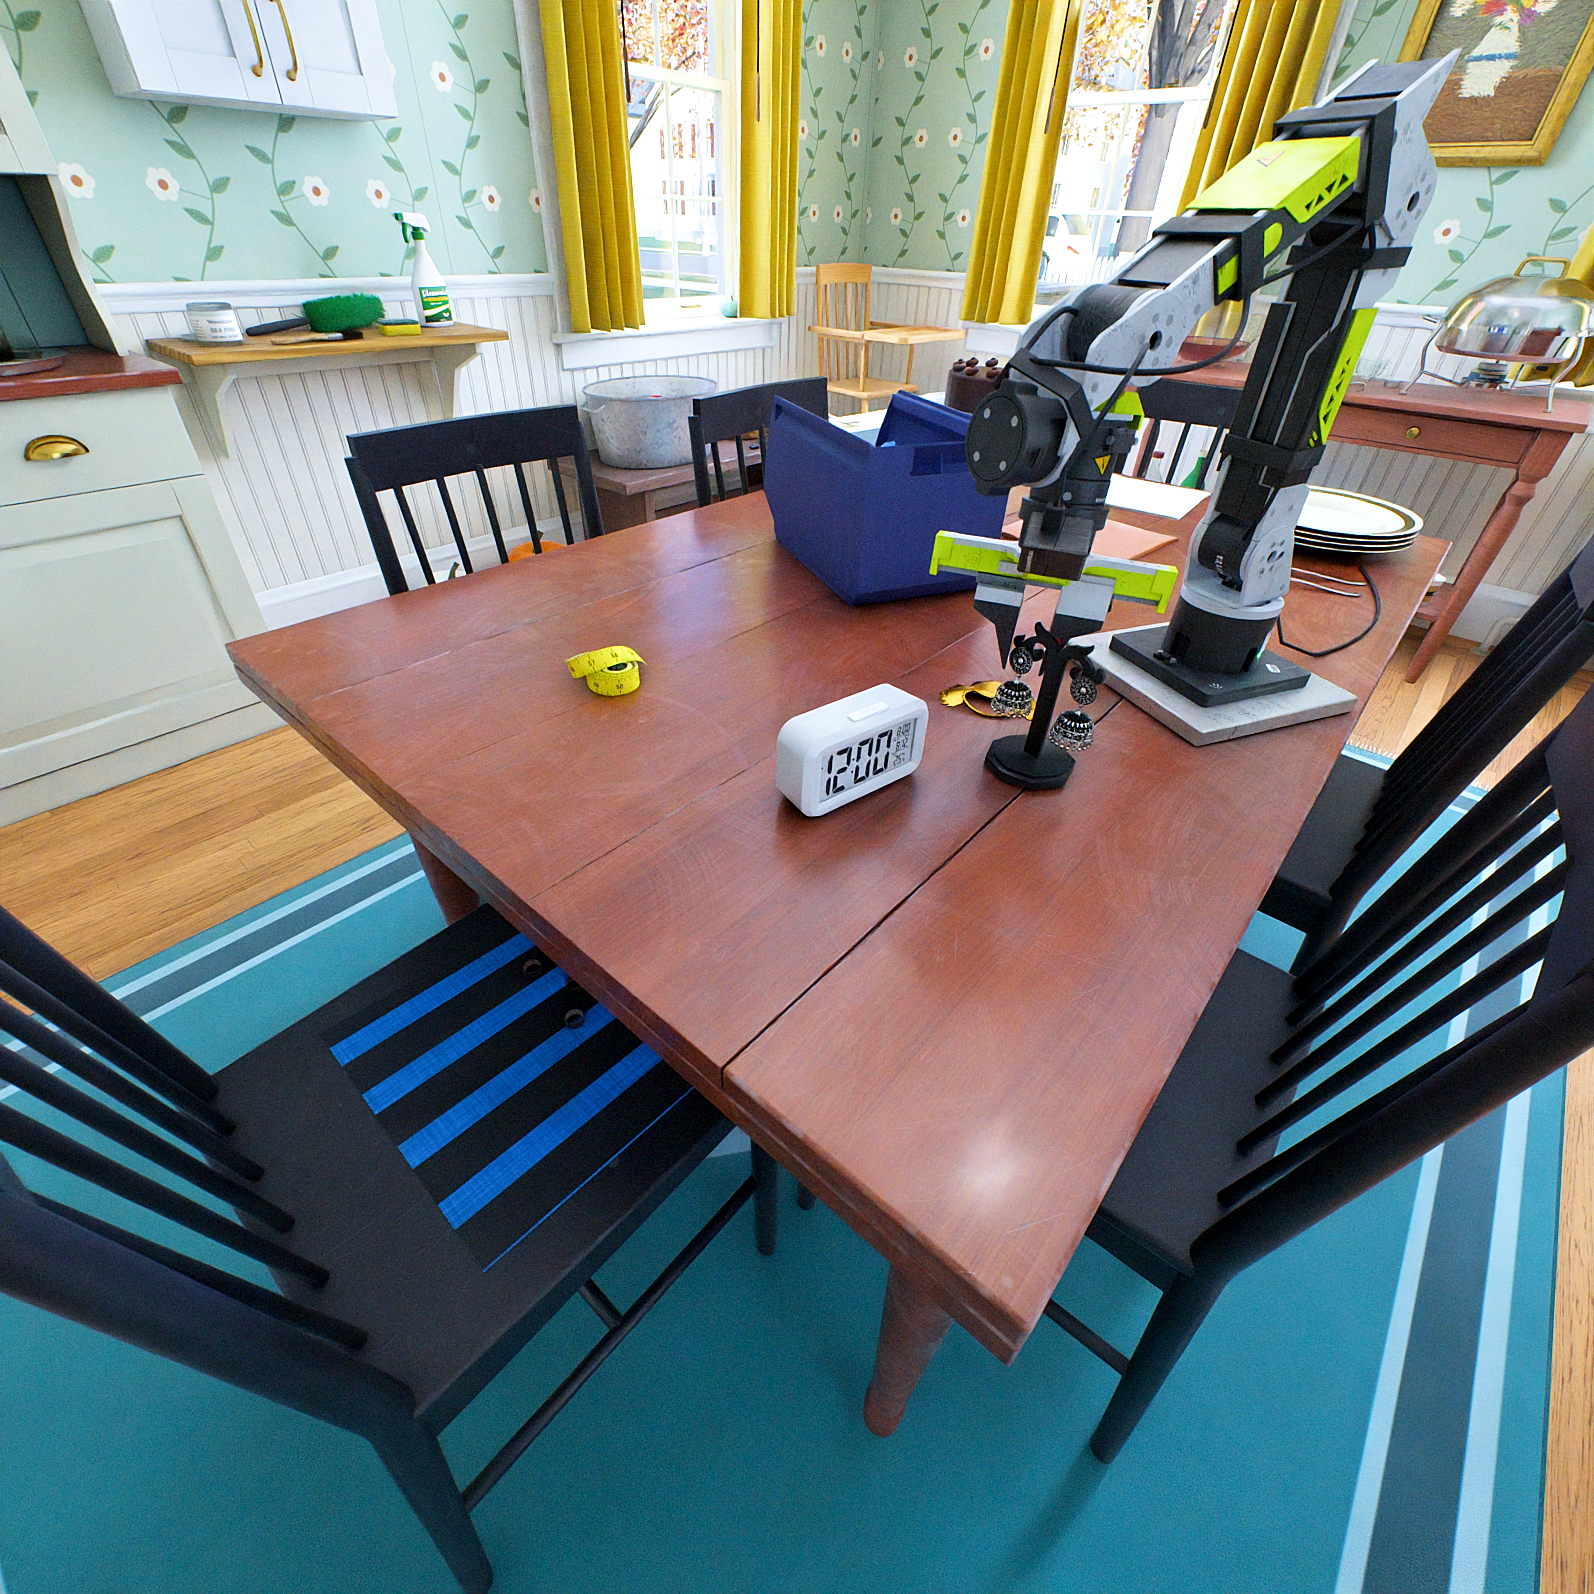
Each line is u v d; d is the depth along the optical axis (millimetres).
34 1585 777
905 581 958
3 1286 287
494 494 2736
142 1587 778
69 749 1734
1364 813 1130
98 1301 316
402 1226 635
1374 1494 862
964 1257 361
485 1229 634
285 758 1956
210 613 1832
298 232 2029
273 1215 612
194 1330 361
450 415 2466
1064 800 653
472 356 2245
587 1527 823
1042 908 548
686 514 1251
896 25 3104
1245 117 2439
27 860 1631
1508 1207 1123
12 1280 287
